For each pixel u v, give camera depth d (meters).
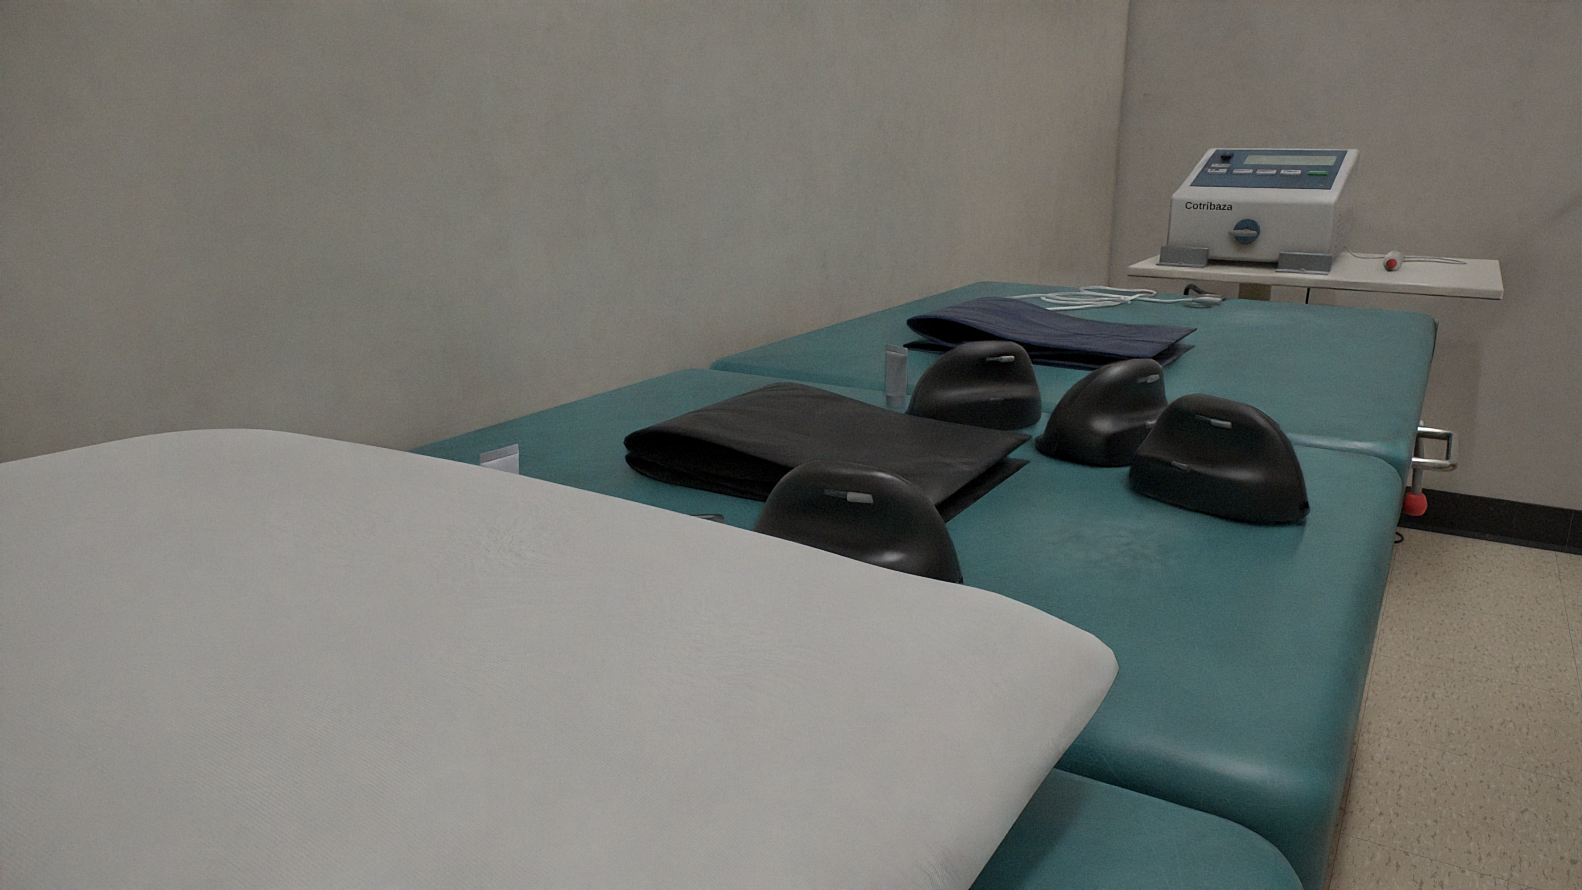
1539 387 2.412
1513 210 2.362
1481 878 1.378
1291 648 0.531
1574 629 2.071
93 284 0.724
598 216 1.137
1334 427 0.929
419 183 0.937
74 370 0.721
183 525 0.369
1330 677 0.509
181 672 0.285
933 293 1.897
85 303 0.721
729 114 1.310
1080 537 0.668
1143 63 2.674
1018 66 2.091
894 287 1.761
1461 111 2.369
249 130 0.801
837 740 0.299
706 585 0.351
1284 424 0.940
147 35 0.731
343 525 0.375
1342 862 1.408
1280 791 0.426
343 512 0.388
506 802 0.248
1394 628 2.075
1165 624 0.551
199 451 0.478
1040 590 0.591
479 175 0.993
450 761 0.256
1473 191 2.391
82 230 0.714
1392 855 1.422
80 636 0.302
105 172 0.721
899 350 0.975
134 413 0.759
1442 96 2.380
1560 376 2.387
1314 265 2.057
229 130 0.788
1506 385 2.442
